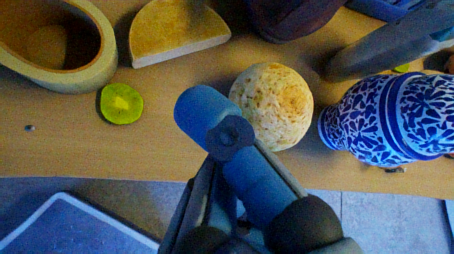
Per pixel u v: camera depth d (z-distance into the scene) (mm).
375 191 444
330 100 428
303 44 419
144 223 1067
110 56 255
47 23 276
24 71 228
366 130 300
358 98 312
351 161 430
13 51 227
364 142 306
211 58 350
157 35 295
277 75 278
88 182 1005
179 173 314
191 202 65
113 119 284
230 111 70
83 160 276
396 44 311
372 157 313
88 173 276
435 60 555
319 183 398
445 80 262
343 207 1501
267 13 323
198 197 63
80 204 836
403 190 472
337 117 342
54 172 265
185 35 308
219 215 58
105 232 853
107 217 861
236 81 296
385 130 288
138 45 285
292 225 52
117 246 862
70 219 821
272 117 270
